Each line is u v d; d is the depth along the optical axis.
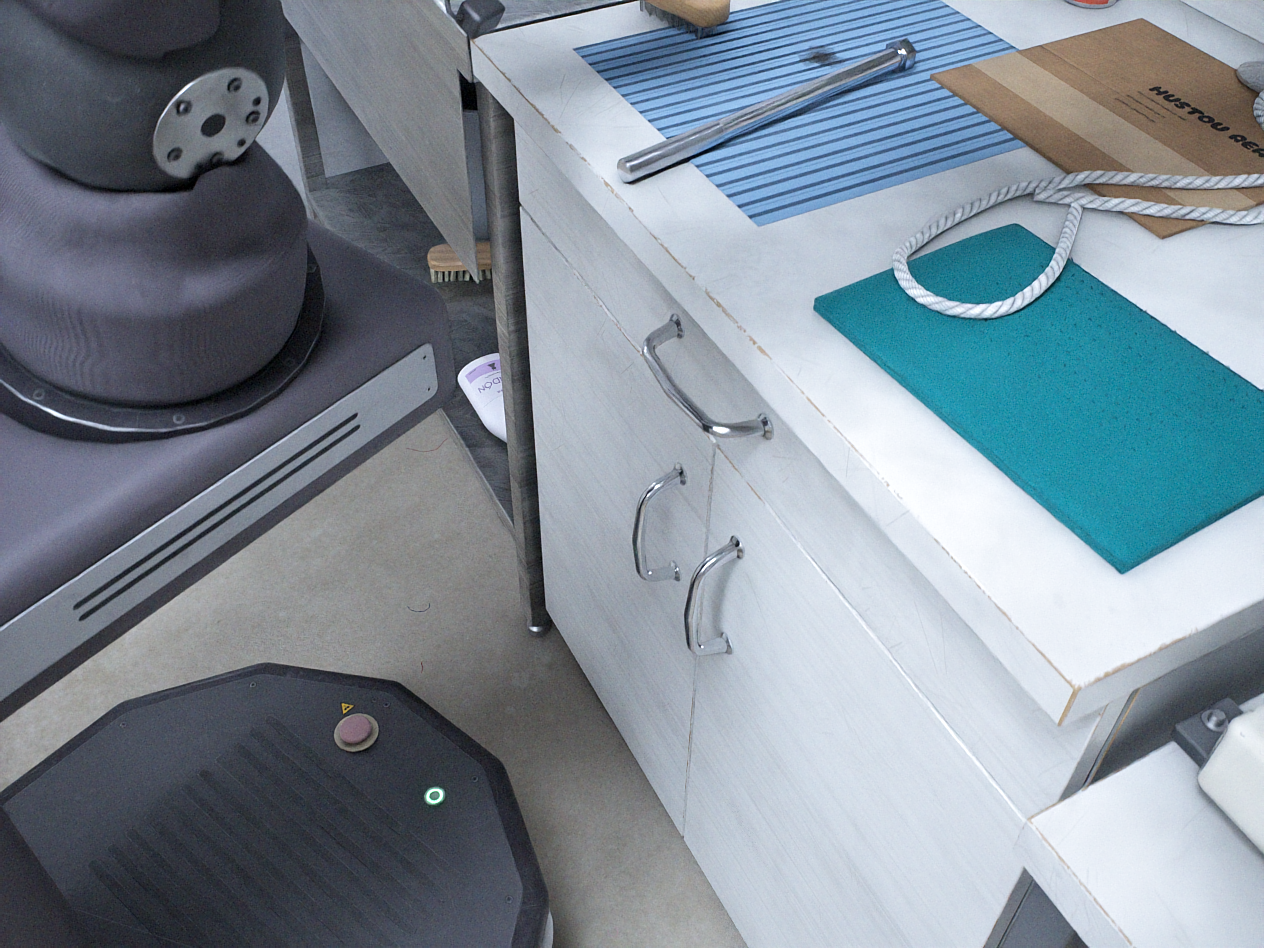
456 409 1.754
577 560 1.414
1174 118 0.948
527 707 1.633
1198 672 0.646
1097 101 0.967
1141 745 0.683
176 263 0.485
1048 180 0.875
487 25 0.739
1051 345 0.744
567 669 1.677
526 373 1.370
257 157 0.505
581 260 1.081
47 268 0.478
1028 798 0.711
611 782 1.554
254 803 1.249
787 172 0.897
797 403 0.733
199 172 0.459
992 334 0.751
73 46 0.404
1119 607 0.612
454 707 1.633
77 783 1.264
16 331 0.514
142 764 1.280
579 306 1.125
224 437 0.558
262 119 0.463
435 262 1.940
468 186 1.219
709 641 1.055
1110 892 0.590
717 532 1.004
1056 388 0.715
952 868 0.825
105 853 1.209
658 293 0.953
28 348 0.519
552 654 1.695
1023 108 0.958
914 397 0.723
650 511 1.134
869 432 0.701
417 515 1.879
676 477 1.025
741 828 1.199
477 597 1.766
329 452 0.612
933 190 0.882
